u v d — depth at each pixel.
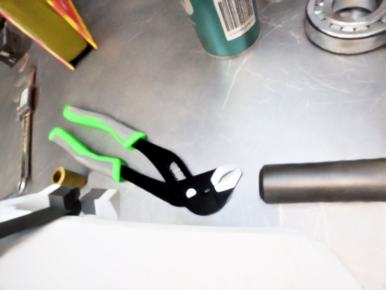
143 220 0.201
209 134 0.207
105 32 0.349
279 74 0.201
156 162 0.208
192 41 0.260
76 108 0.277
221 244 0.059
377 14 0.163
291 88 0.192
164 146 0.221
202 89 0.229
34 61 0.425
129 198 0.215
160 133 0.229
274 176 0.145
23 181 0.276
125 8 0.354
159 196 0.195
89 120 0.257
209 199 0.178
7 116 0.387
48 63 0.393
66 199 0.107
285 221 0.157
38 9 0.263
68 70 0.351
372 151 0.150
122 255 0.053
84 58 0.344
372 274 0.126
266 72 0.207
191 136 0.214
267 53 0.214
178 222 0.188
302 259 0.052
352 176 0.125
